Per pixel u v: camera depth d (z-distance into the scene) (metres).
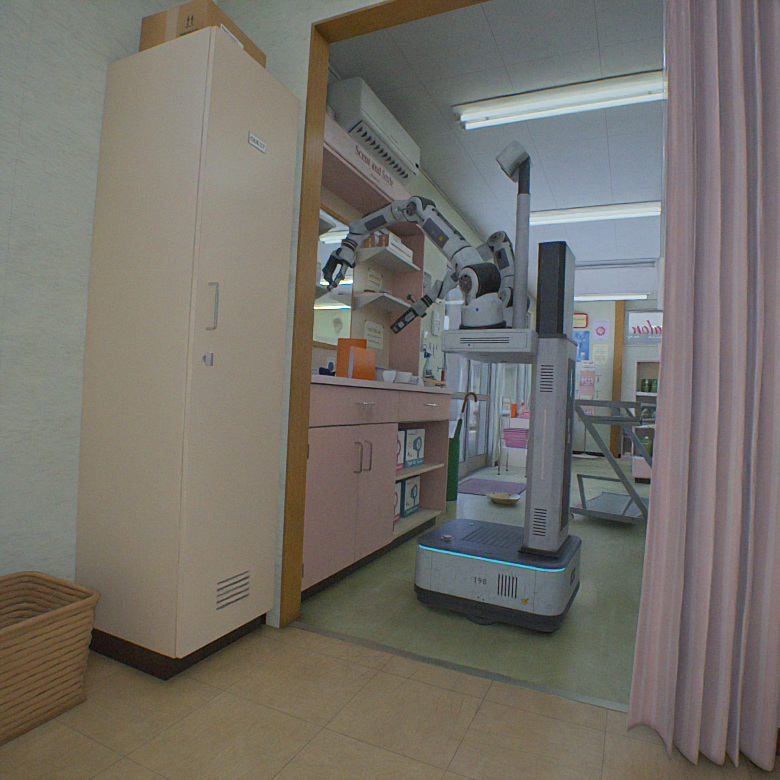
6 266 1.311
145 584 1.385
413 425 3.341
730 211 1.089
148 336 1.408
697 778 1.049
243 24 1.865
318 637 1.655
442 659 1.549
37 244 1.381
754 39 1.059
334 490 2.003
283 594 1.702
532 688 1.398
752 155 1.087
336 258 2.237
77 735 1.098
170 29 1.494
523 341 1.731
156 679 1.350
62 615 1.143
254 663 1.469
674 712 1.138
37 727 1.111
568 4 2.147
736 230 1.069
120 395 1.448
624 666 1.537
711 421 1.065
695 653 1.066
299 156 1.735
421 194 3.889
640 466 5.393
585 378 7.852
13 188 1.315
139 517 1.401
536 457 1.810
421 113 3.099
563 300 1.817
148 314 1.411
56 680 1.143
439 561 1.859
